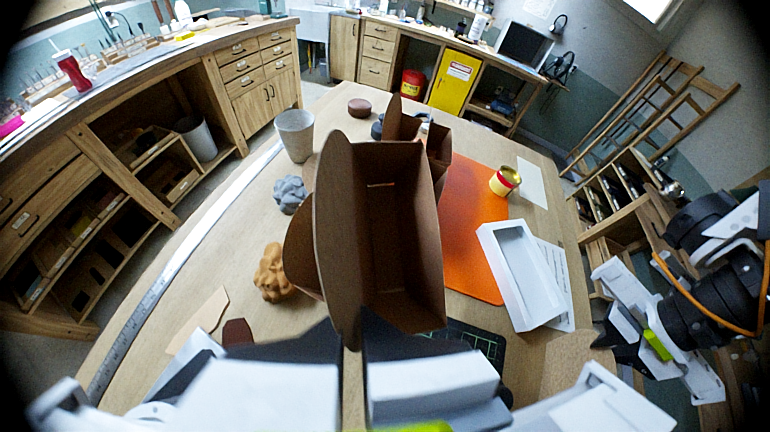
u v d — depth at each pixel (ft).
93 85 1.577
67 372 1.599
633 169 4.608
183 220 3.743
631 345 0.518
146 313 0.680
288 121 1.260
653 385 2.687
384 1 5.875
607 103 6.264
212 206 1.064
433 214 0.493
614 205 4.507
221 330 0.752
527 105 6.334
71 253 1.706
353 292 0.353
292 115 1.249
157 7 2.154
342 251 0.317
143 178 3.550
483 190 1.549
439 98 7.360
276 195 1.098
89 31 1.671
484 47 5.732
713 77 2.550
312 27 6.272
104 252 2.515
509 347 0.943
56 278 1.492
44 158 1.163
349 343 0.284
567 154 8.568
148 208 2.864
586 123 7.245
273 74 4.731
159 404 0.364
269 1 3.784
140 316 0.664
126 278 2.795
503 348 0.929
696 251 0.344
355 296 0.364
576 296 1.186
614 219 3.953
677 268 0.476
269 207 1.140
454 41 5.512
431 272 0.507
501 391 0.648
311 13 5.839
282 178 1.273
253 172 1.248
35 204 1.156
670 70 3.820
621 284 0.523
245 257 0.956
